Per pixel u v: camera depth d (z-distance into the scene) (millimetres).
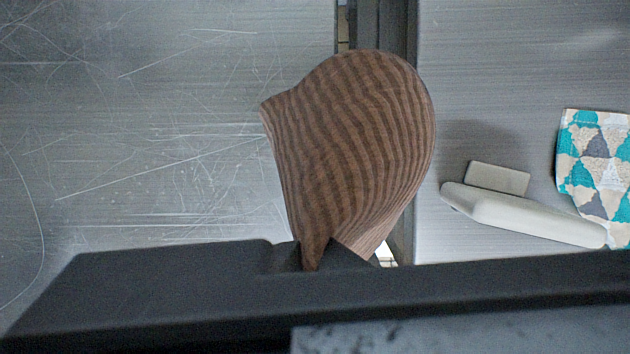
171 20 263
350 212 106
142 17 263
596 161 264
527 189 277
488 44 263
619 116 264
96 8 263
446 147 273
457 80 266
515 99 268
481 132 271
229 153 276
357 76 141
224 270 53
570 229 209
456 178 276
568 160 266
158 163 277
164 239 286
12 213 284
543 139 271
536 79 266
